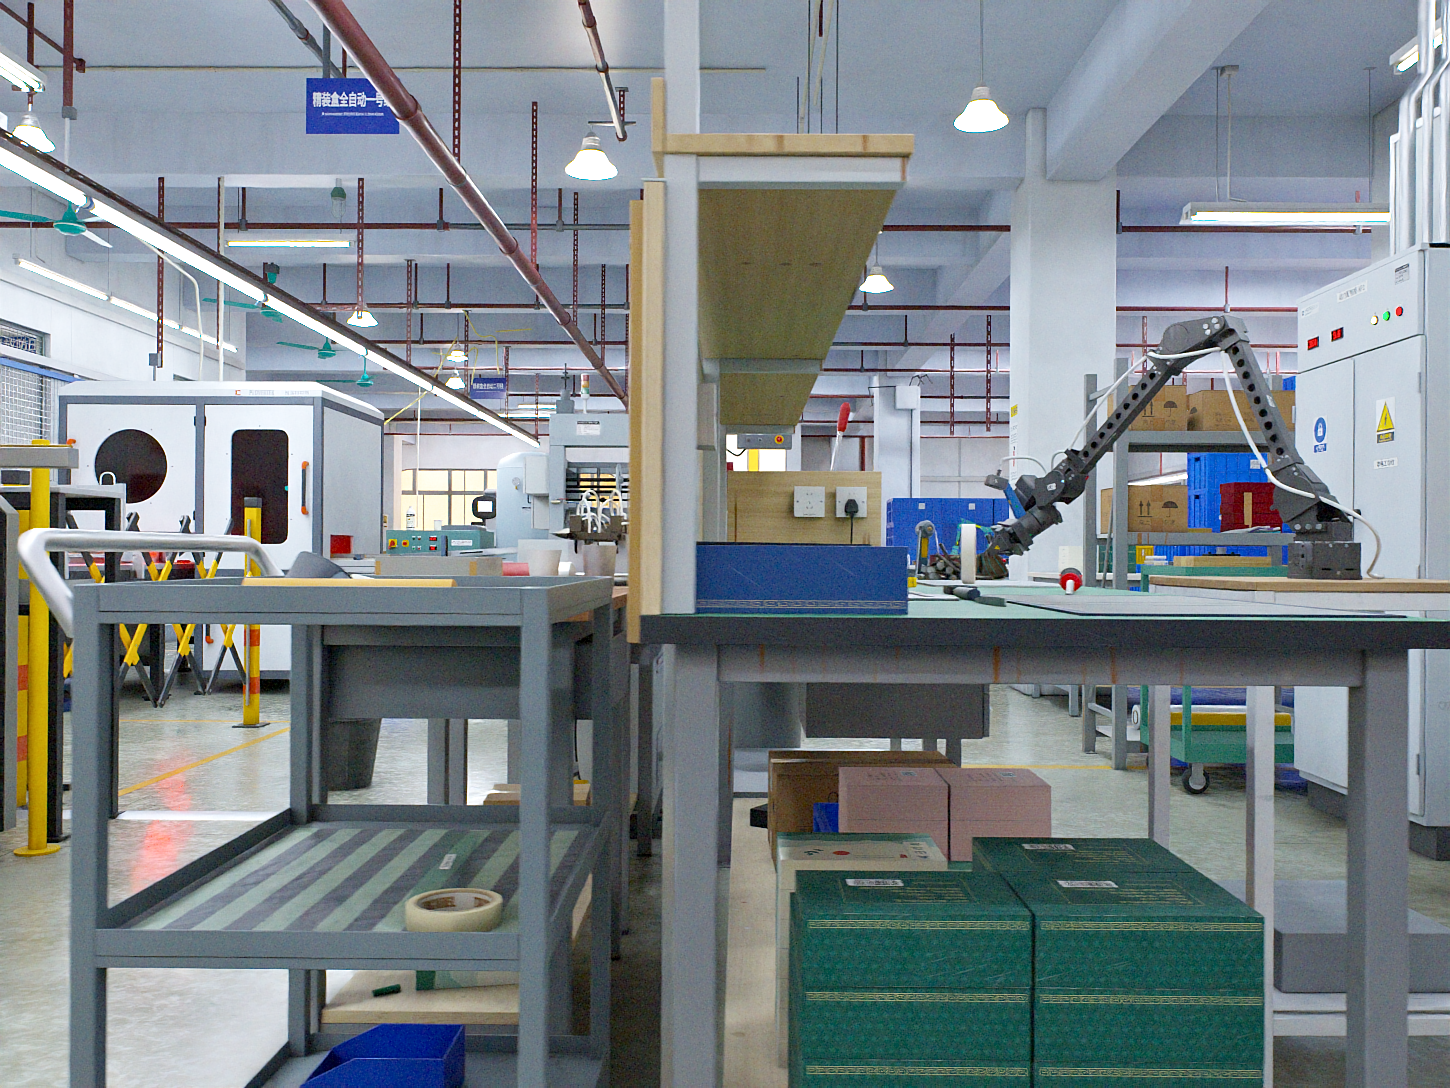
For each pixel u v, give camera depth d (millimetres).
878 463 16064
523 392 18364
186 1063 2075
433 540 11817
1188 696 4456
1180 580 2264
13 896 3070
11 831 3780
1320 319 4140
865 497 3457
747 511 3496
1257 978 1166
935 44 6734
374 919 1258
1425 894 3168
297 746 1698
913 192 9477
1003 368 16182
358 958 1142
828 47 6783
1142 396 2465
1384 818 1137
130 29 6605
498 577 1718
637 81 7287
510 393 18488
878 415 16088
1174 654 1147
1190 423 5201
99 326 10488
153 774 4761
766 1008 1861
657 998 2392
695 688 1143
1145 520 5059
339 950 1140
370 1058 1514
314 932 1140
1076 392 7653
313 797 1838
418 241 9939
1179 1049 1165
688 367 1130
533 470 8509
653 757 3731
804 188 1152
